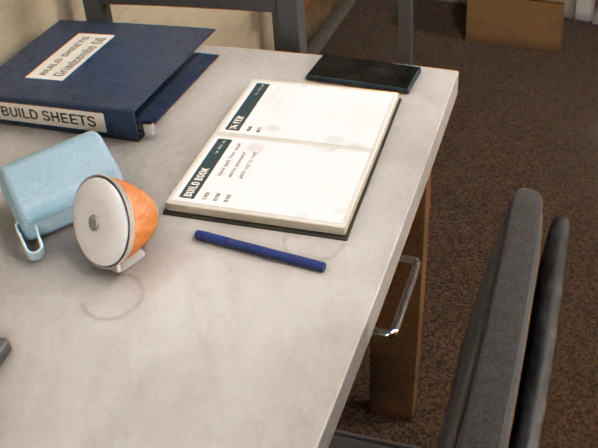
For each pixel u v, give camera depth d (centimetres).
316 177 92.0
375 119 101.3
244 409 68.2
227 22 204.3
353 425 157.2
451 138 236.4
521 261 59.2
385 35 294.4
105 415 68.3
